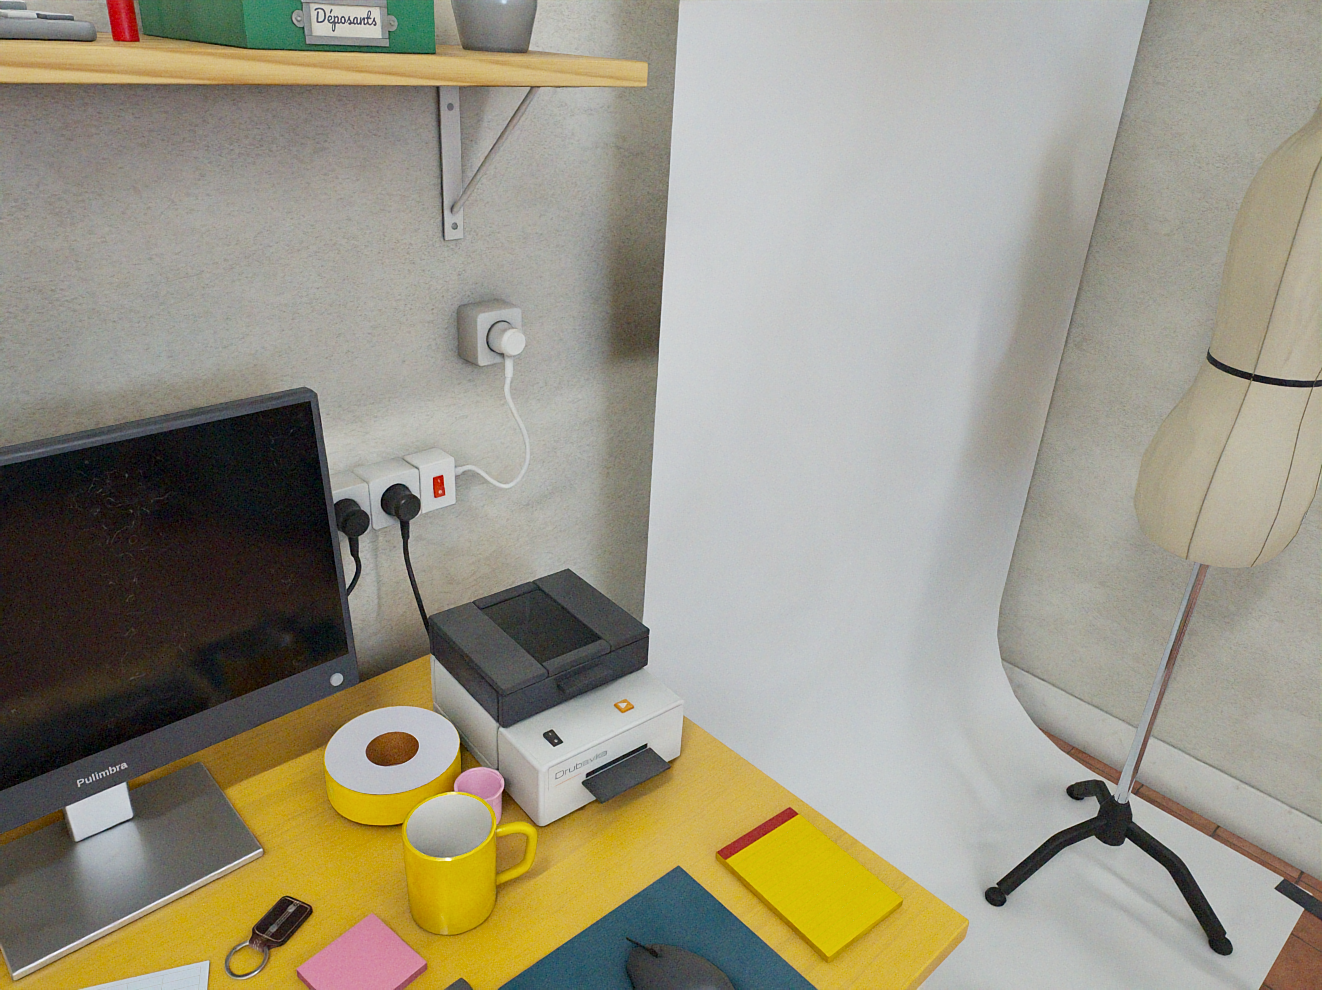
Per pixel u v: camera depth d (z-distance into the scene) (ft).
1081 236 6.186
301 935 2.785
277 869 2.992
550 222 3.857
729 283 4.026
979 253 5.367
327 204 3.208
